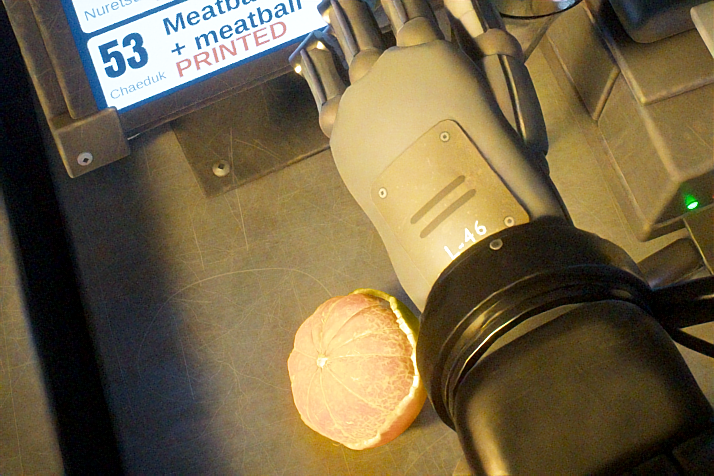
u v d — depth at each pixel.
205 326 0.725
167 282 0.735
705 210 0.736
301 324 0.727
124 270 0.737
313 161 0.772
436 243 0.390
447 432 0.704
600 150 0.758
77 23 0.600
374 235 0.753
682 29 0.692
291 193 0.763
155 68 0.627
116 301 0.729
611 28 0.704
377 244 0.751
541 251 0.357
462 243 0.387
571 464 0.329
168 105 0.640
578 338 0.340
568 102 0.783
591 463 0.328
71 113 0.622
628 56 0.697
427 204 0.393
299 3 0.643
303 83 0.789
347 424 0.655
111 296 0.730
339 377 0.655
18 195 0.929
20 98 1.003
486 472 0.334
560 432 0.332
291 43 0.652
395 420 0.655
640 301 0.363
